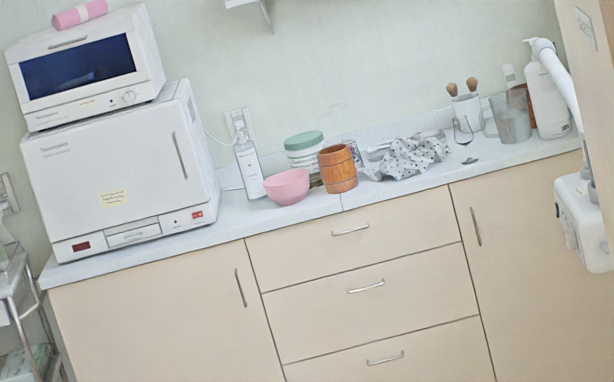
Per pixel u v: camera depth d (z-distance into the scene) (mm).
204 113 4097
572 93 2962
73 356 3817
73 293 3770
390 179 3763
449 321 3816
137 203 3744
